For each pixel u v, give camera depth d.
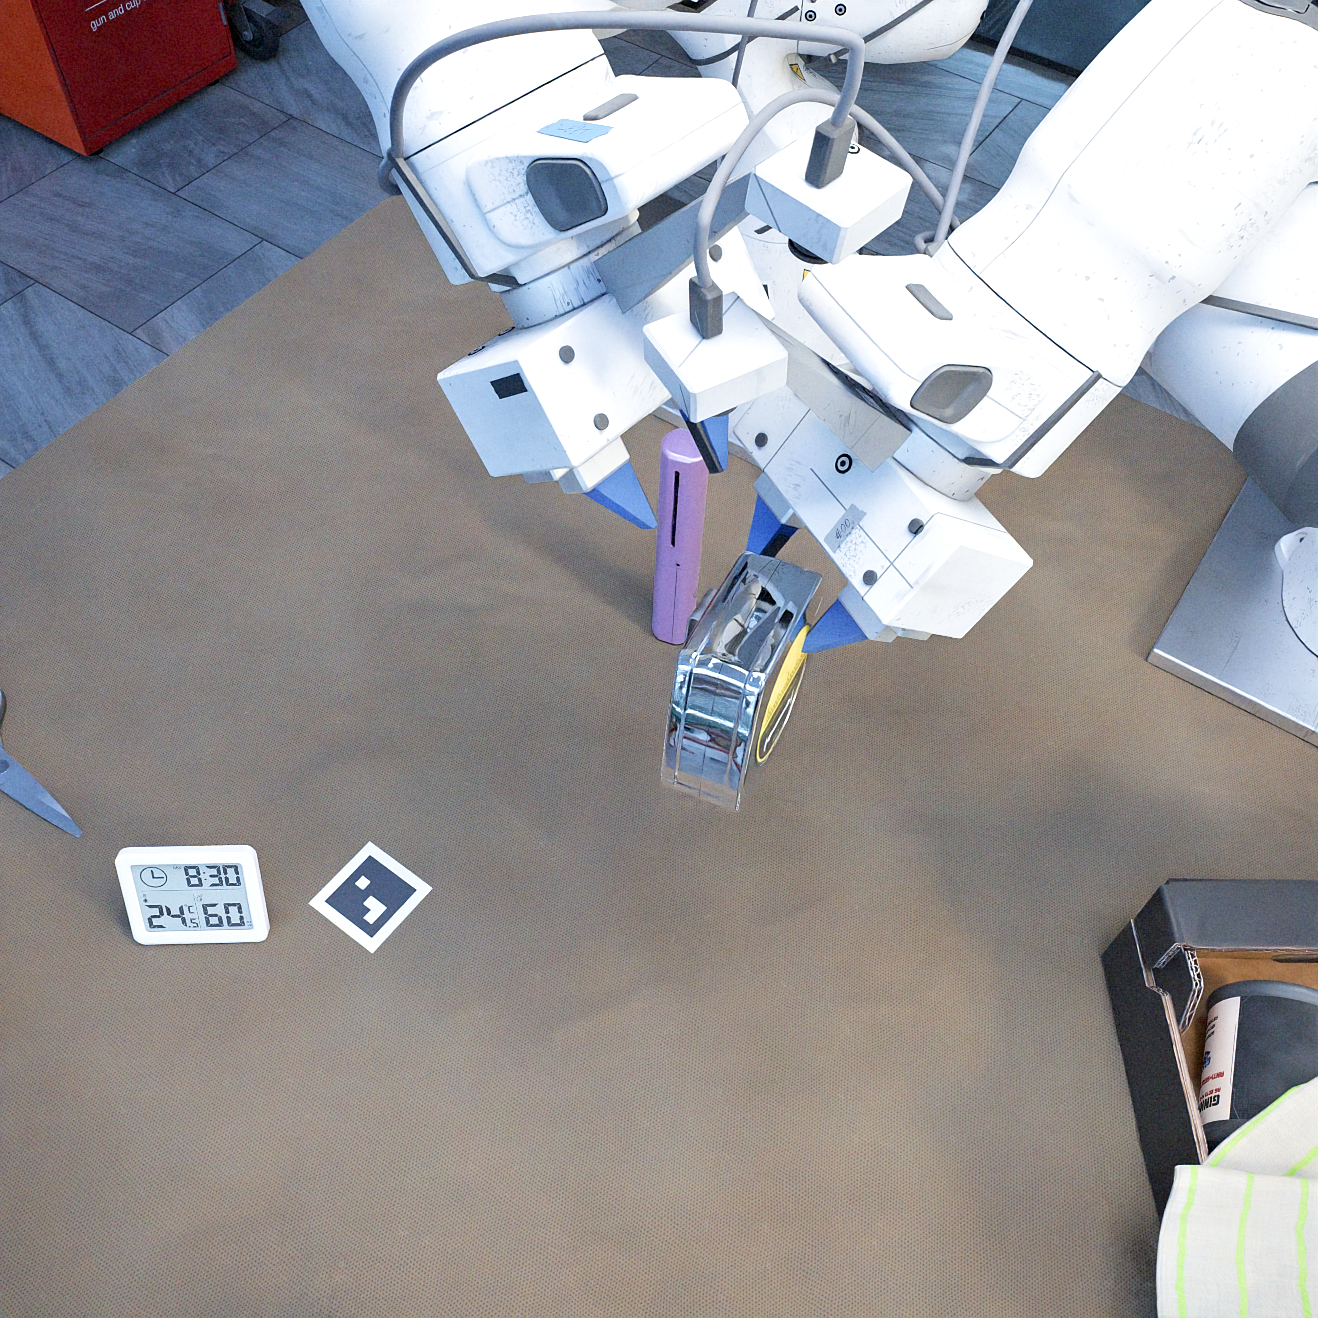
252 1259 0.733
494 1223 0.748
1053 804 0.925
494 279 0.459
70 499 1.064
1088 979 0.848
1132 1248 0.752
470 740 0.940
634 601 1.021
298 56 2.896
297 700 0.956
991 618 1.022
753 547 0.569
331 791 0.912
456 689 0.966
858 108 0.456
